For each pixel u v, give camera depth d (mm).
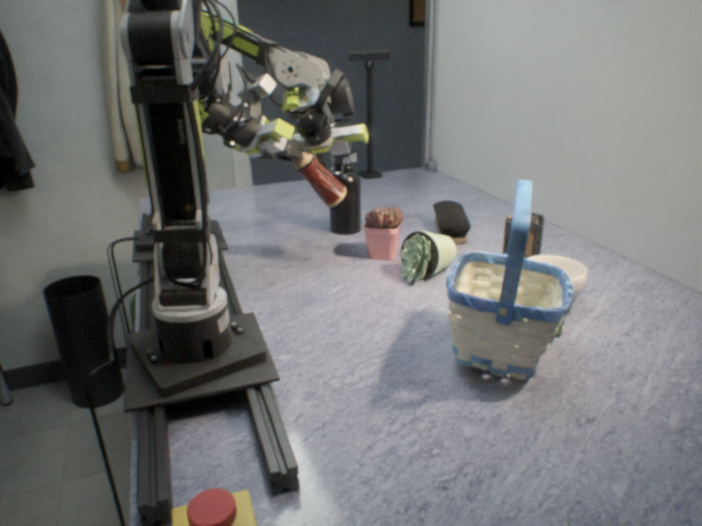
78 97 1900
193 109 605
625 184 1055
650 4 939
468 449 604
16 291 2064
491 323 678
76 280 2068
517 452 597
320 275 1047
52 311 1916
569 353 774
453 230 1146
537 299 812
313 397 699
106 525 1572
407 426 642
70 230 2053
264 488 560
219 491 456
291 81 961
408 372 744
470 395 693
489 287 837
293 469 546
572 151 1180
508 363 700
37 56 1812
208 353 707
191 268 677
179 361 686
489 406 671
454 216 1192
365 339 826
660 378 712
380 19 3540
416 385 716
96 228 2084
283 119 3559
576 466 574
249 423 655
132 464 597
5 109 1712
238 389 667
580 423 637
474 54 1481
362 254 1139
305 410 675
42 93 1857
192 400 700
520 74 1308
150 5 658
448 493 547
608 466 573
